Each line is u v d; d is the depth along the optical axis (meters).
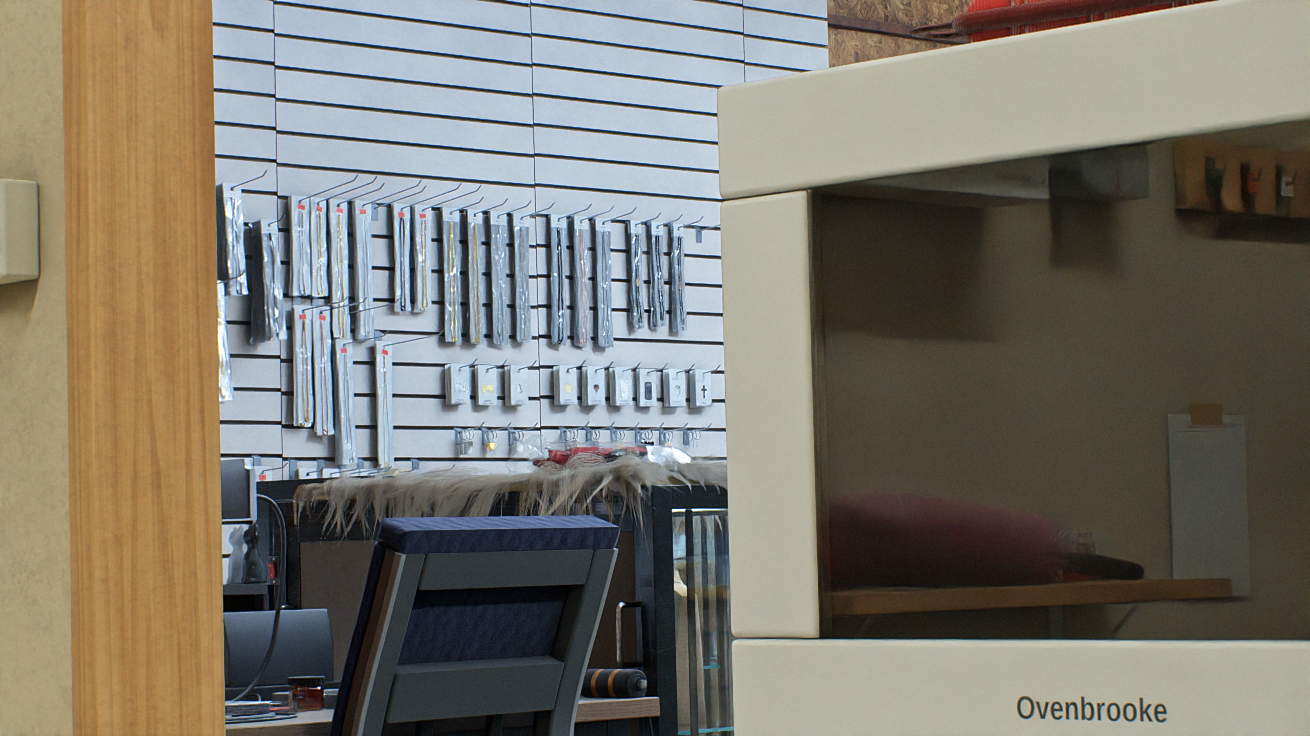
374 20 7.765
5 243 2.341
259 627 4.925
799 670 1.129
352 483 5.538
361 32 7.733
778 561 1.138
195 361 2.362
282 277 7.516
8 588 2.384
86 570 2.296
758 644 1.144
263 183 7.492
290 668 4.950
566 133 8.200
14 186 2.349
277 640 4.940
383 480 5.501
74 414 2.312
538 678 4.575
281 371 7.497
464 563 4.377
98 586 2.289
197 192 2.373
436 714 4.431
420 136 7.847
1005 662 1.061
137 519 2.317
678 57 8.510
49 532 2.346
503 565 4.439
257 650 4.907
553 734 4.634
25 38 2.384
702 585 6.629
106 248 2.312
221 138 7.413
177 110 2.364
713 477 5.116
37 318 2.364
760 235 1.148
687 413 8.454
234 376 7.398
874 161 1.108
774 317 1.142
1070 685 1.041
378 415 7.668
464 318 7.914
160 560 2.329
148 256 2.337
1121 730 1.025
